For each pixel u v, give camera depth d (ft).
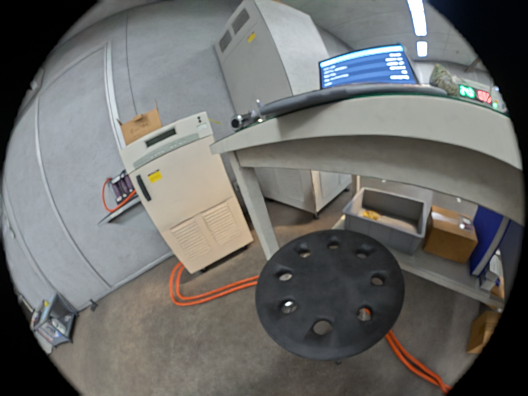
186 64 2.804
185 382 0.956
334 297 0.731
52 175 1.156
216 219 2.774
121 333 1.578
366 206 2.554
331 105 0.290
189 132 2.093
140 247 3.494
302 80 2.384
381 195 2.190
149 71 2.279
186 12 1.651
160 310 2.317
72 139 1.466
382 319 0.474
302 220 3.996
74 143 1.559
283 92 2.453
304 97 0.290
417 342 0.635
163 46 2.090
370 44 5.593
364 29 3.732
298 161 0.637
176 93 3.033
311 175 3.162
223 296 2.518
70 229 1.862
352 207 2.250
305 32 2.008
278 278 0.986
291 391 0.830
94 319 1.671
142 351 1.325
